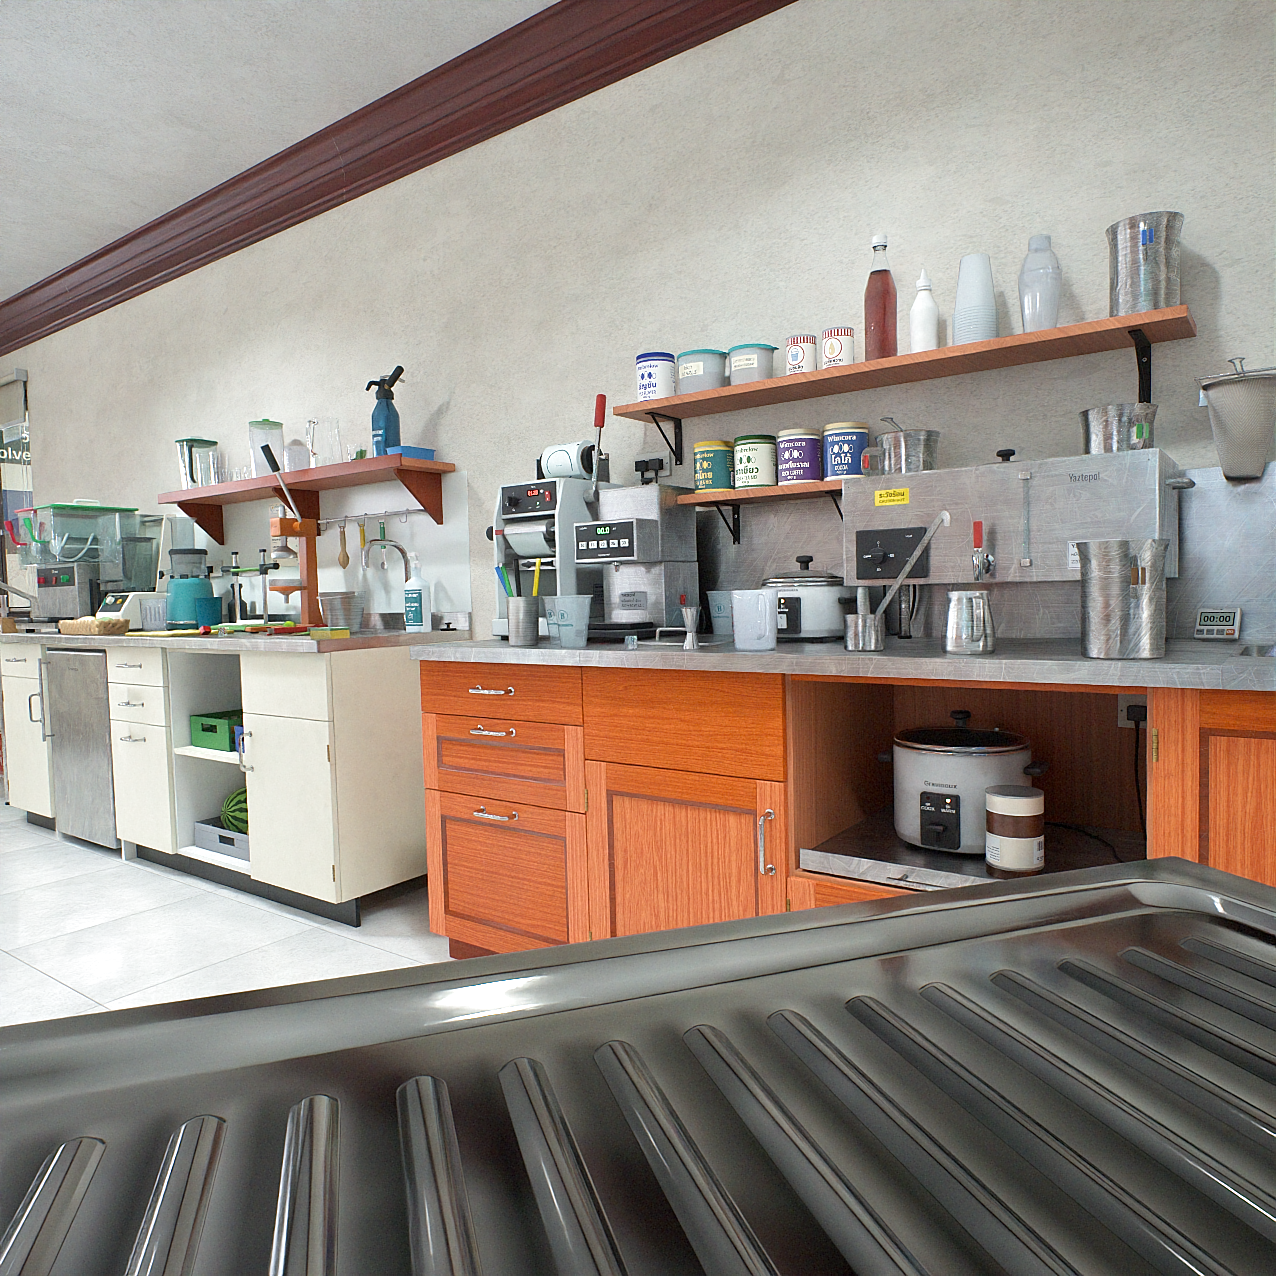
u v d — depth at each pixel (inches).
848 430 82.52
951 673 59.61
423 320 122.29
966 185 79.87
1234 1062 9.48
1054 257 76.02
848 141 85.98
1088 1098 8.77
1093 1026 10.12
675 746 74.45
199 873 126.49
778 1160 8.03
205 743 124.15
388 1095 9.29
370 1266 6.92
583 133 104.54
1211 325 69.79
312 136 128.92
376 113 121.94
